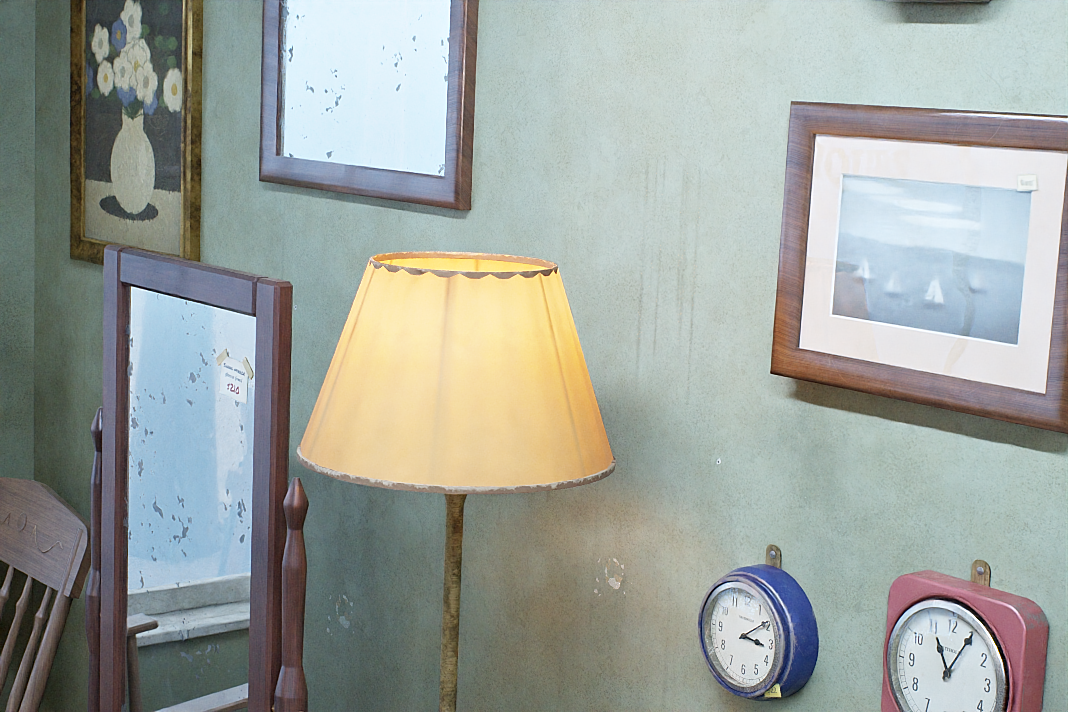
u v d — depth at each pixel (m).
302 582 2.614
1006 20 2.042
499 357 2.195
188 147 3.387
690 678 2.489
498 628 2.805
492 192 2.753
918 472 2.173
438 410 2.178
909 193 2.130
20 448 4.009
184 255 3.435
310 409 3.170
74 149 3.746
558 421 2.226
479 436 2.176
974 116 2.042
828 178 2.219
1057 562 2.033
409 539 2.969
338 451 2.223
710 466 2.436
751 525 2.386
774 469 2.349
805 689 2.330
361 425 2.206
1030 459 2.052
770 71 2.314
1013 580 2.079
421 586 2.951
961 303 2.081
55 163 3.863
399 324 2.211
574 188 2.611
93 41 3.677
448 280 2.203
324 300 3.116
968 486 2.119
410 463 2.171
